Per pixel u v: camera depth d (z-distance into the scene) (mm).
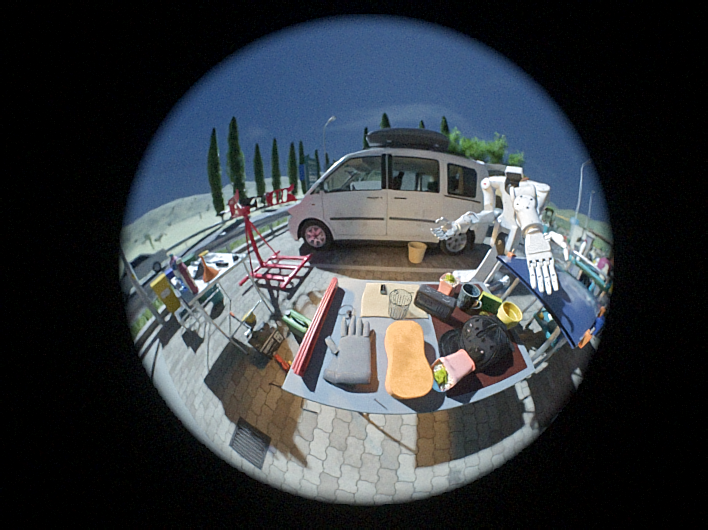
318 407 483
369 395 233
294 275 1586
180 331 513
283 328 1006
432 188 2406
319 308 449
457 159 1399
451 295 527
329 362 316
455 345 314
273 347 772
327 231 2186
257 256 1694
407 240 2075
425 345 351
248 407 331
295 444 223
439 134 1392
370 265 1952
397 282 643
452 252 2081
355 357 309
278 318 1098
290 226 2209
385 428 376
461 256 2114
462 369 200
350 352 323
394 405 204
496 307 378
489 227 4358
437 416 387
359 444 286
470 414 321
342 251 2391
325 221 2040
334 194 1835
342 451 238
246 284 1529
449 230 649
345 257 2188
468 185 1500
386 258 2122
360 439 316
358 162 1804
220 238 1948
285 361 678
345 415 454
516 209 227
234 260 713
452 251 2079
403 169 2543
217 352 590
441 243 2044
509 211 567
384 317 466
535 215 172
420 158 1526
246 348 742
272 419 328
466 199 1574
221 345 668
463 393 189
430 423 358
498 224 684
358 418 440
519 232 554
